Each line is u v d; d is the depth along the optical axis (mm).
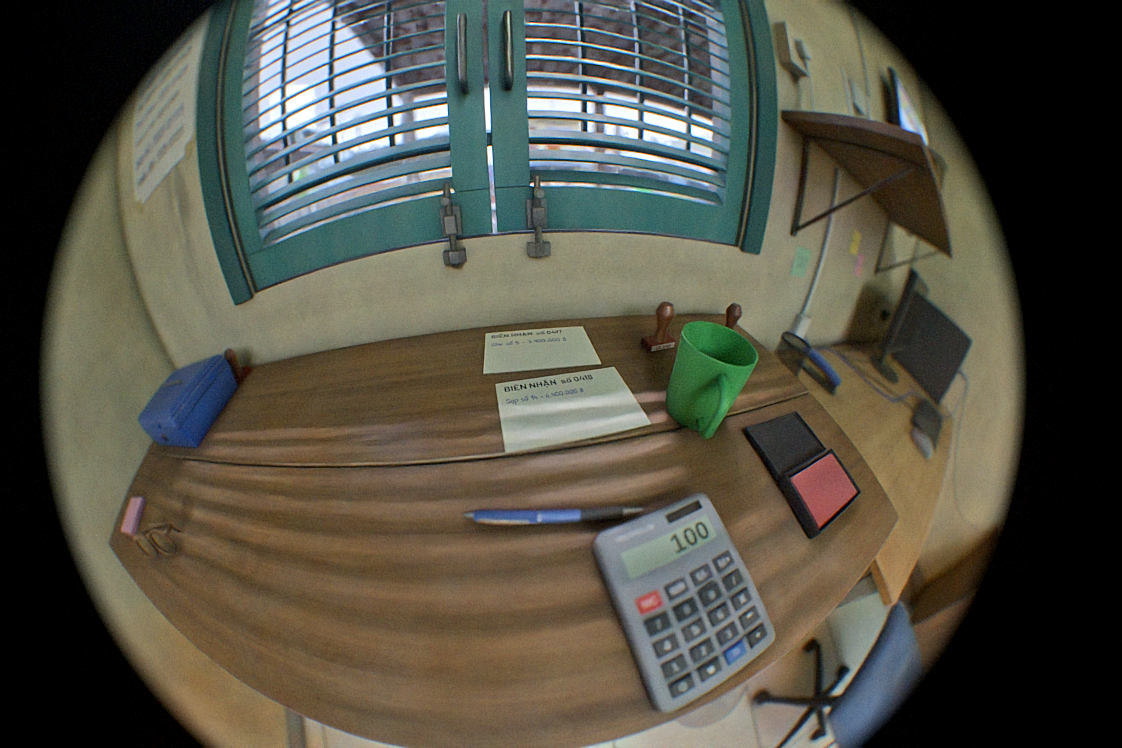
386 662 106
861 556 104
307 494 206
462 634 131
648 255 406
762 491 195
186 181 131
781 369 337
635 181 340
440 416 290
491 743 67
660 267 422
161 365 279
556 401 301
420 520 199
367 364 372
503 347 387
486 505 212
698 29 757
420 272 378
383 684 92
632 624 122
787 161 278
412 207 320
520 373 344
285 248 301
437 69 1768
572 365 350
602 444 258
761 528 168
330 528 183
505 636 132
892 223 303
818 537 142
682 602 127
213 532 140
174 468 180
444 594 154
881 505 129
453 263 362
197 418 226
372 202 303
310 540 170
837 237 375
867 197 277
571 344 388
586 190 338
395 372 354
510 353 375
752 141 267
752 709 260
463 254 356
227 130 127
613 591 145
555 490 222
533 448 255
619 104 253
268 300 338
